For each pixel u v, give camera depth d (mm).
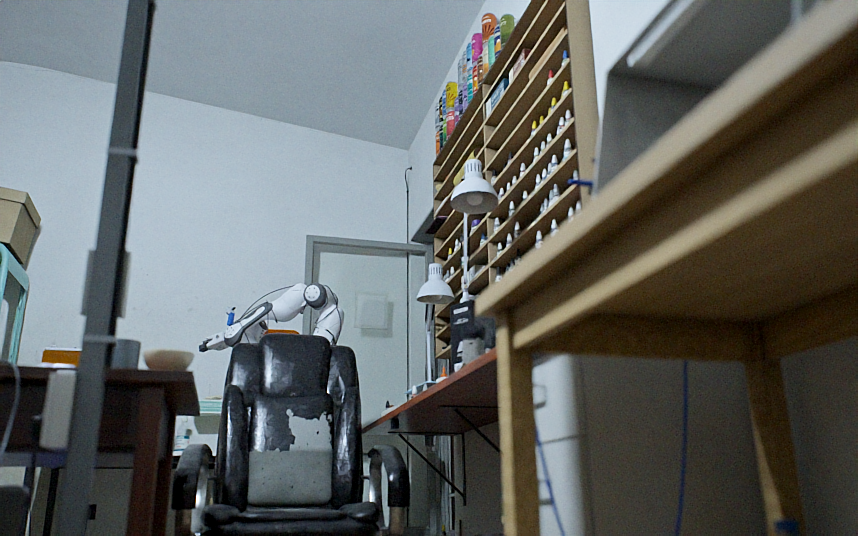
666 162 752
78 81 4444
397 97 4294
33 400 1553
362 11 3618
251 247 4413
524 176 2596
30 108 4323
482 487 3030
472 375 1918
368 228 4639
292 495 2633
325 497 2656
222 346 3511
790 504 1282
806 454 1351
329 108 4489
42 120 4320
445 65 3954
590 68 2287
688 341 1341
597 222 894
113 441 1569
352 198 4672
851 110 577
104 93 4463
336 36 3825
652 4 1986
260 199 4516
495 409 2565
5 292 3996
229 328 3327
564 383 1440
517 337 1225
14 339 3854
